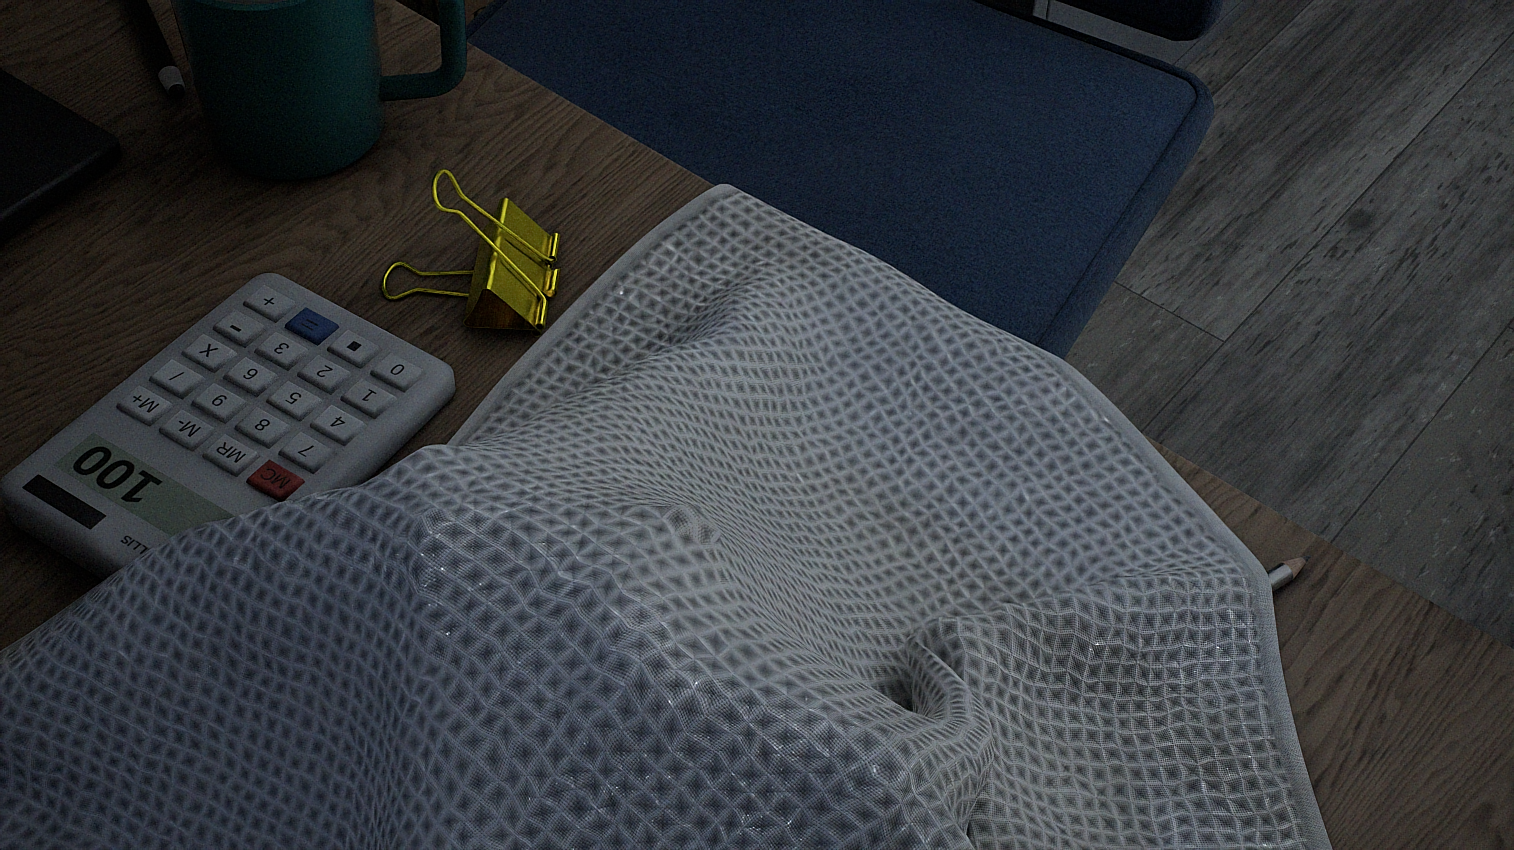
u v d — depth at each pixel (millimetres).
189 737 651
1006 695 699
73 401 812
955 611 747
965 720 615
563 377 819
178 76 924
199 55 849
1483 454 1775
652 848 551
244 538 633
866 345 833
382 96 898
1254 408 1805
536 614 564
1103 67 1387
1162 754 712
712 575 584
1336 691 733
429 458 614
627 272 858
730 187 893
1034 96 1361
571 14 1409
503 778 555
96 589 696
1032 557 766
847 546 753
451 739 563
